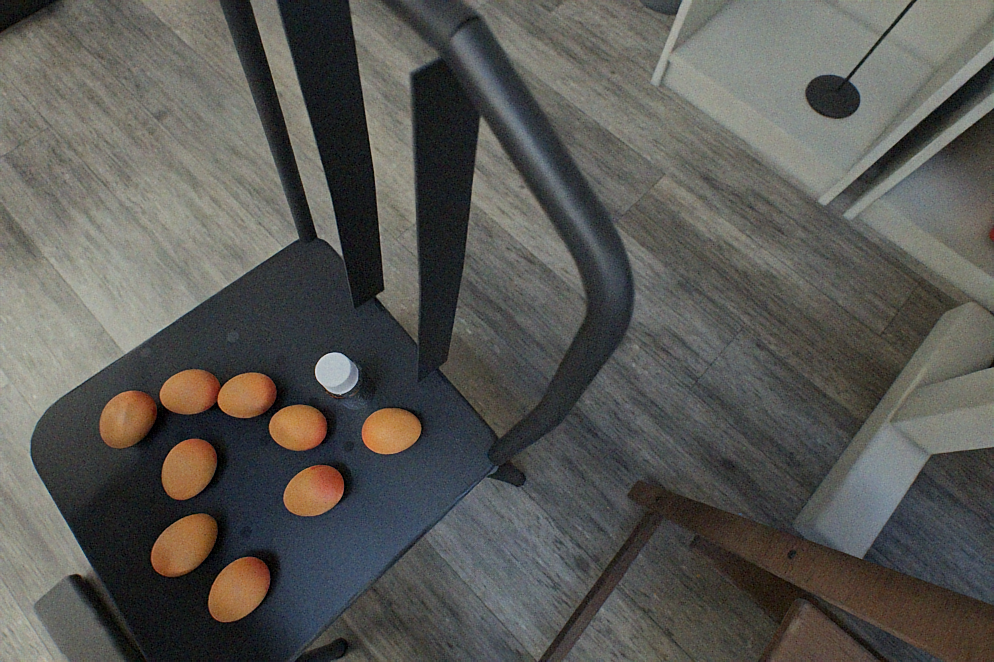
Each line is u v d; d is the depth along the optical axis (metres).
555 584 0.888
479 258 1.096
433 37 0.197
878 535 0.926
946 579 0.904
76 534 0.484
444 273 0.369
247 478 0.504
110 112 1.204
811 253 1.116
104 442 0.513
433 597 0.877
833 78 1.133
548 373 1.014
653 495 0.831
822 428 0.989
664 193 1.160
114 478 0.501
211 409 0.526
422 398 0.534
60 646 0.811
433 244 0.323
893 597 0.346
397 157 1.178
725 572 0.647
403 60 1.275
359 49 1.284
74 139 1.176
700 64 1.159
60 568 0.880
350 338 0.555
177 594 0.469
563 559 0.902
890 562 0.911
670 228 1.130
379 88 1.244
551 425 0.354
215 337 0.552
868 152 1.027
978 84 0.982
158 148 1.173
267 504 0.496
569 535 0.915
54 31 1.284
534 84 1.258
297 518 0.493
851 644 0.428
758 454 0.970
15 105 1.205
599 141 1.204
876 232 1.137
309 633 0.461
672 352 1.034
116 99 1.217
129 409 0.483
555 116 1.226
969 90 1.016
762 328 1.055
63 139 1.176
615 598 0.883
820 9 1.225
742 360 1.031
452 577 0.888
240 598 0.432
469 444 0.520
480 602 0.876
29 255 1.076
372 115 1.216
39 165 1.151
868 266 1.108
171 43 1.278
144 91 1.226
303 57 0.290
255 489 0.501
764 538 0.508
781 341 1.047
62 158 1.158
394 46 1.290
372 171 0.408
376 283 0.553
